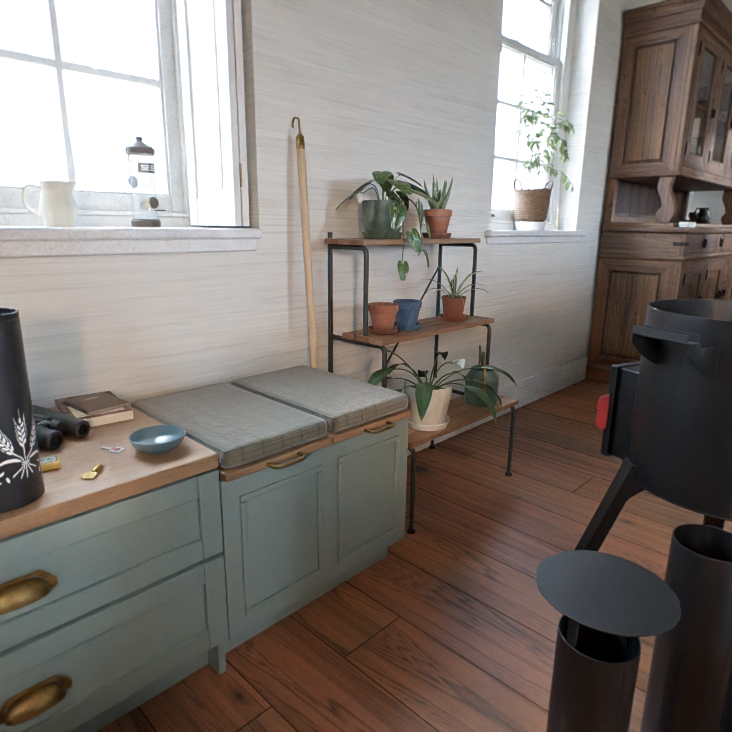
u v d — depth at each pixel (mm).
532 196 2746
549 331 3155
